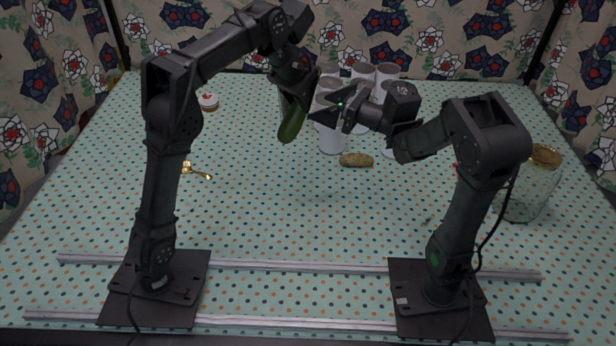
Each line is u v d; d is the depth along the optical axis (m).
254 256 0.941
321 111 0.892
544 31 1.401
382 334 0.809
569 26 1.318
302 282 0.894
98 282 0.883
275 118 1.342
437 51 1.471
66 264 0.915
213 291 0.873
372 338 0.806
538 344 0.806
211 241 0.970
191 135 0.679
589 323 0.841
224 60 0.687
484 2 1.362
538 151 0.943
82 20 1.256
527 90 1.507
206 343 0.794
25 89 1.051
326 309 0.849
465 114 0.592
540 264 0.944
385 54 1.518
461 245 0.715
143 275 0.799
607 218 1.053
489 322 0.808
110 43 1.442
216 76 1.531
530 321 0.841
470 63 1.521
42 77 1.085
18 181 1.052
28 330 0.806
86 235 0.975
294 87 0.891
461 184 0.645
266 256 0.942
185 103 0.606
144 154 1.195
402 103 0.797
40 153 1.102
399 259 0.913
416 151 0.766
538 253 0.967
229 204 1.058
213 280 0.893
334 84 1.300
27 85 1.051
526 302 0.872
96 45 1.383
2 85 0.963
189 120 0.660
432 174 1.160
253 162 1.180
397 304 0.821
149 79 0.665
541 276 0.896
